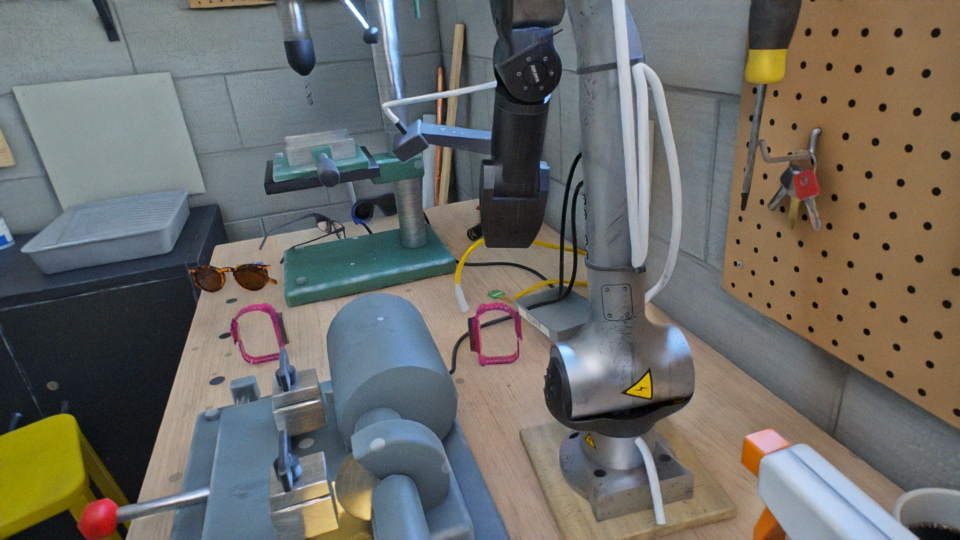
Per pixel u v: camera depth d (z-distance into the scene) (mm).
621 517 471
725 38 584
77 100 1411
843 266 477
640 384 451
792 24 410
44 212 1490
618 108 394
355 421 460
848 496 220
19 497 916
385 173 929
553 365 467
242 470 481
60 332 1186
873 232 445
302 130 1617
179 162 1532
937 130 386
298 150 847
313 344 787
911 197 411
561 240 763
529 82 613
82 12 1365
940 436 453
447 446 531
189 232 1399
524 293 860
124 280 1188
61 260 1210
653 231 782
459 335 778
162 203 1479
